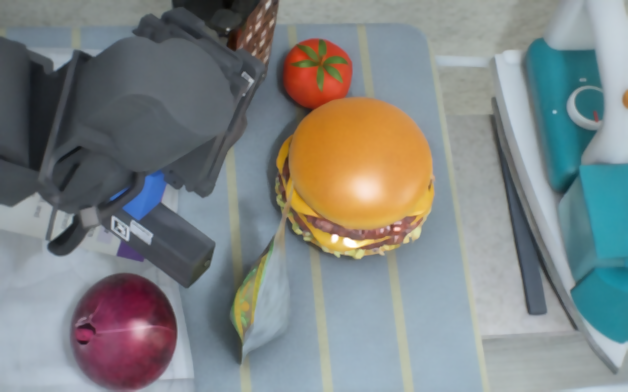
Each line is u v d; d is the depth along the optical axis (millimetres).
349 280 931
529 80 1007
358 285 930
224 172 960
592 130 965
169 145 640
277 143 978
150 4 1035
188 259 782
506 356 1865
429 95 1016
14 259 905
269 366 892
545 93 980
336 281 929
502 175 1013
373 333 913
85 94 636
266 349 897
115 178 679
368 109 905
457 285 940
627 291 894
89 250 915
